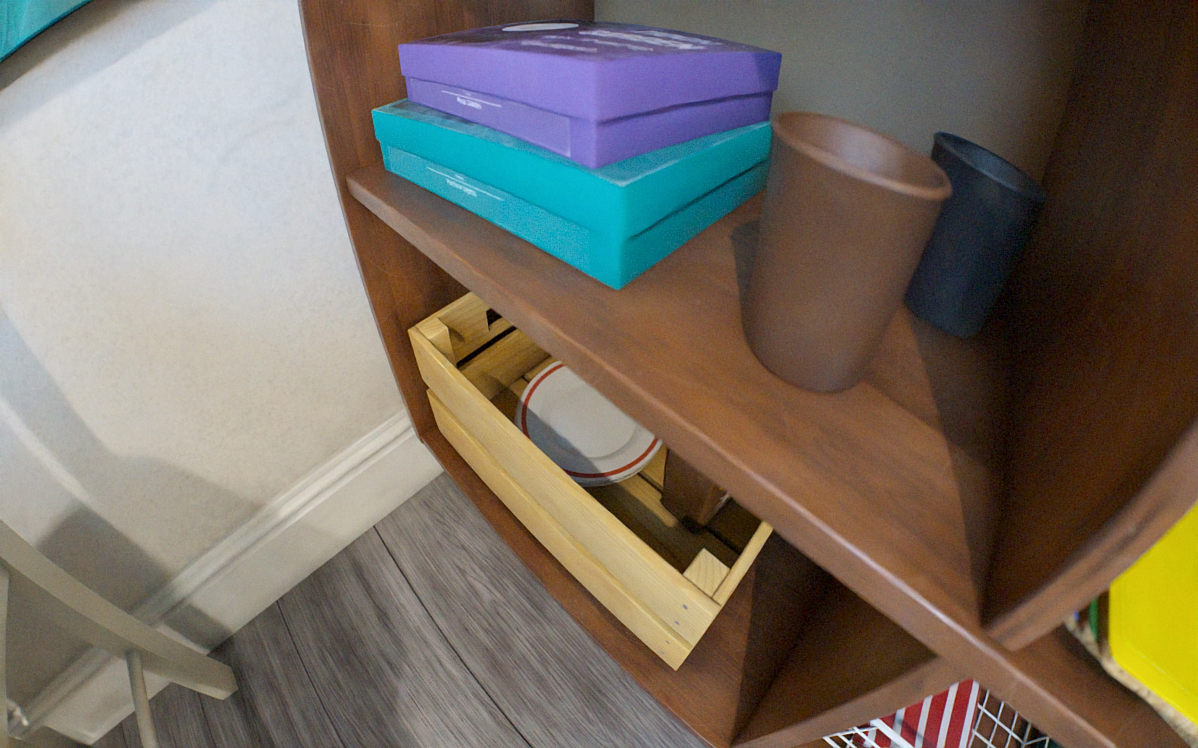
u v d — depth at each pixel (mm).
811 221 132
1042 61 173
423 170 294
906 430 155
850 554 124
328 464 511
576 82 170
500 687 466
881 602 121
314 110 331
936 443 149
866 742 288
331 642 481
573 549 382
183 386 332
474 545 598
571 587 434
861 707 157
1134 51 68
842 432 155
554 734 430
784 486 140
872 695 148
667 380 174
